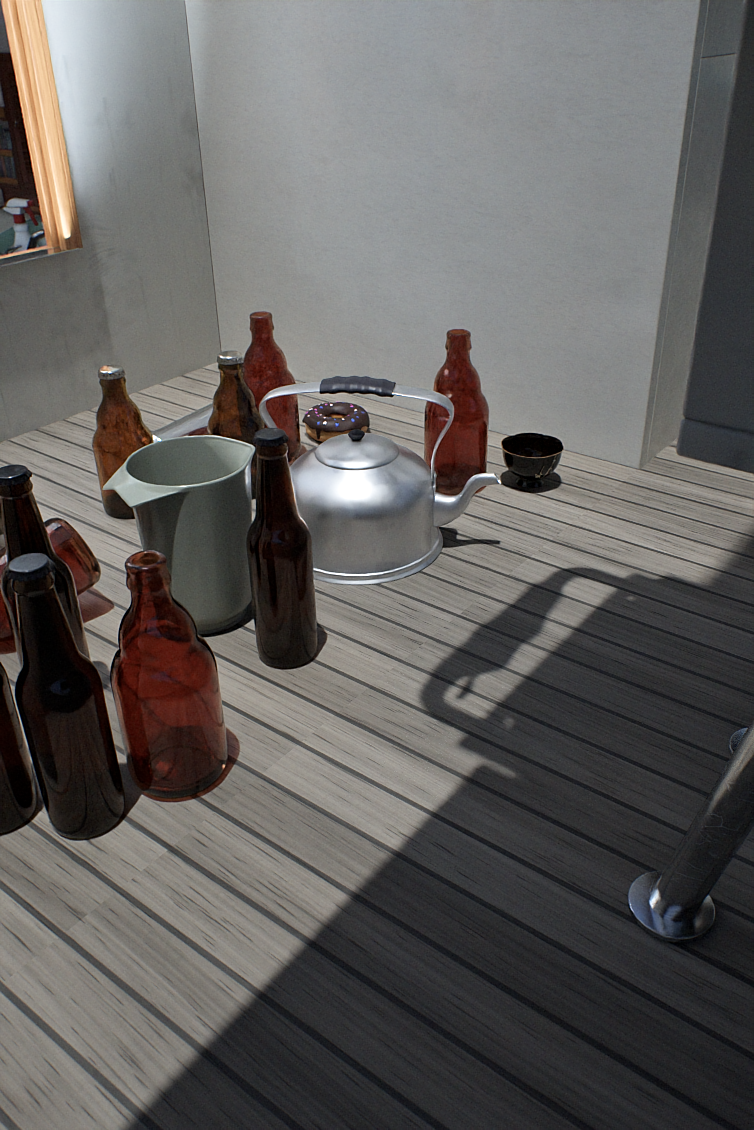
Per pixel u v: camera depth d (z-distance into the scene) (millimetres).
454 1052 583
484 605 1016
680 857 632
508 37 1165
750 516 1179
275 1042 591
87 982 630
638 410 1268
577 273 1240
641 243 1171
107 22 1358
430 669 920
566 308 1270
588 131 1153
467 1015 605
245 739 837
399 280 1419
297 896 688
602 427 1312
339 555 1051
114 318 1522
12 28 1275
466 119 1245
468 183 1282
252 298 1623
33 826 752
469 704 874
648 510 1198
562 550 1115
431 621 992
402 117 1301
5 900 690
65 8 1302
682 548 1114
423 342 1440
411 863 713
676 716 853
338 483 1034
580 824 744
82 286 1457
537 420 1373
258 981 629
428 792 777
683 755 809
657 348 1225
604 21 1089
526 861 713
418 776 793
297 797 775
